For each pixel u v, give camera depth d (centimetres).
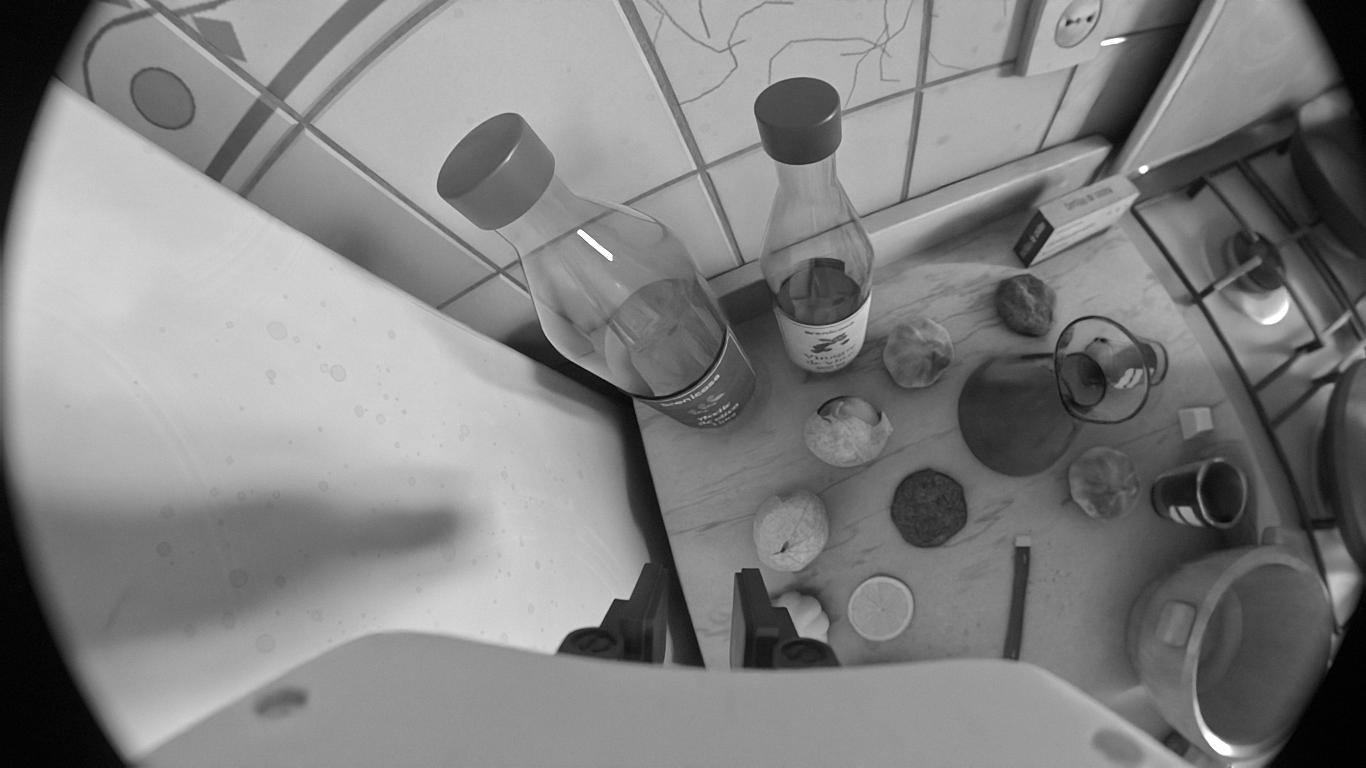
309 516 10.8
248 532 8.5
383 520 13.7
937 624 25.1
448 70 13.8
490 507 20.0
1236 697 11.3
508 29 13.2
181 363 7.9
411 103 14.4
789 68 18.5
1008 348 30.0
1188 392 23.0
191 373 8.2
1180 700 11.3
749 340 37.5
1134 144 24.3
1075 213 25.3
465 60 13.7
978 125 24.6
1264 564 12.4
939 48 18.4
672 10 14.5
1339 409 13.9
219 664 6.0
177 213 8.3
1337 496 12.6
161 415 7.0
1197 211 27.7
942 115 23.3
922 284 34.1
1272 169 24.4
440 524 16.4
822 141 13.0
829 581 28.8
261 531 8.9
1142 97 23.3
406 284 23.9
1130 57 19.3
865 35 17.3
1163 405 23.6
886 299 34.8
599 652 6.6
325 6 9.4
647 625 7.8
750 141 22.4
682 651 32.2
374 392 15.7
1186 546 19.6
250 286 11.0
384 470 14.7
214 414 8.7
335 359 14.1
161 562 5.7
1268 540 12.3
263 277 11.6
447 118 15.7
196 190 9.1
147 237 7.3
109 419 5.5
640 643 7.5
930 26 17.1
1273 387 20.5
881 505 29.5
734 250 32.0
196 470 7.6
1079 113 24.6
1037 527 24.9
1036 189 30.0
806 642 7.3
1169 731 14.9
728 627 29.7
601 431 36.4
